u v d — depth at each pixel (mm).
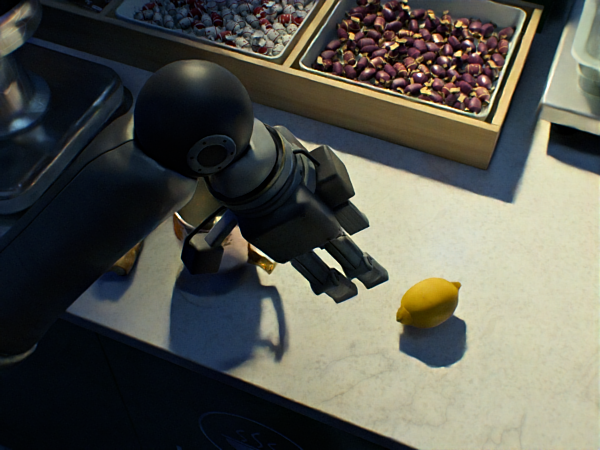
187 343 772
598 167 938
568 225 878
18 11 783
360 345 774
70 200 466
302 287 818
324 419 737
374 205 893
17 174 856
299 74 938
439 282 768
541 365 762
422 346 774
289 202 515
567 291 820
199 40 984
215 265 567
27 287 485
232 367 756
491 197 904
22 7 787
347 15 1061
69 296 501
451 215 885
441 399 737
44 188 879
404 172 928
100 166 458
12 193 843
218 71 451
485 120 914
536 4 1039
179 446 1008
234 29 1036
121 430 1058
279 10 1067
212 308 799
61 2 1096
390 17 1061
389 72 980
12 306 490
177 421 937
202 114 435
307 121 983
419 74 977
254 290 814
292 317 794
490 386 747
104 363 887
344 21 1044
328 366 758
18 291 486
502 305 807
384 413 727
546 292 818
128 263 808
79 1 1089
